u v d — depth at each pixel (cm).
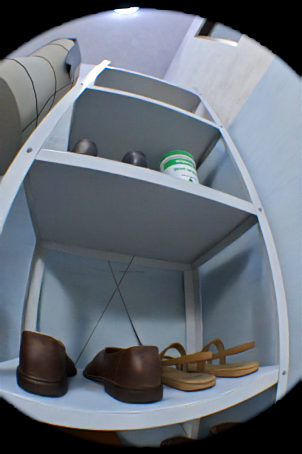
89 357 44.6
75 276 55.5
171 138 64.8
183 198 38.9
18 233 55.2
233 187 58.5
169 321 57.3
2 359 34.2
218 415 33.9
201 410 15.6
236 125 58.3
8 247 51.8
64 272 54.9
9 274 48.1
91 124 59.7
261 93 43.7
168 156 49.1
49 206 41.3
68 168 32.4
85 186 36.3
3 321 40.5
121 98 51.8
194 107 82.4
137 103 53.4
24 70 26.1
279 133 38.7
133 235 51.1
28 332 18.0
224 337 47.7
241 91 54.1
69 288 53.1
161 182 32.5
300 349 23.1
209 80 79.0
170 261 64.5
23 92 28.6
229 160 61.8
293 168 34.9
